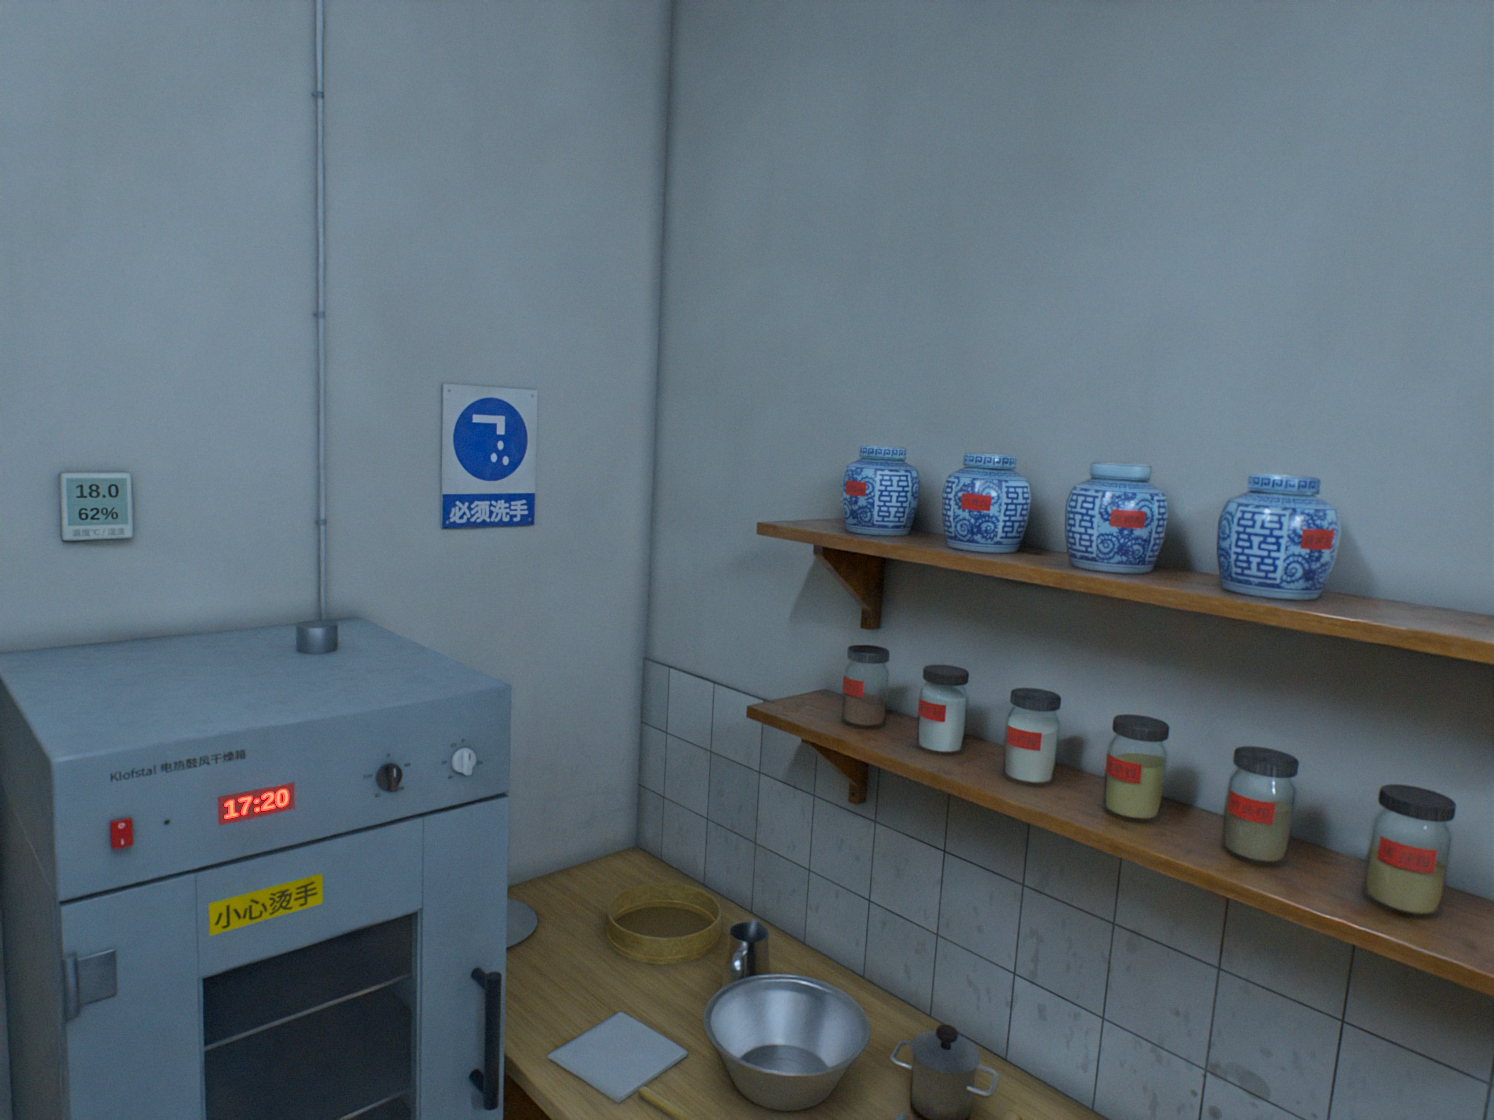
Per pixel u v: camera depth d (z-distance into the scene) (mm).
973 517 1394
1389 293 1149
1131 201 1366
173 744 1105
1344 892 1107
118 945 1094
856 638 1779
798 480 1863
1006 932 1574
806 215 1810
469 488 1885
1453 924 1045
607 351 2062
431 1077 1392
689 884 2126
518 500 1960
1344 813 1215
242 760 1158
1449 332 1110
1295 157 1214
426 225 1763
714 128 1978
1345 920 1041
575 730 2141
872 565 1695
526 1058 1529
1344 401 1190
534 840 2107
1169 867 1173
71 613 1477
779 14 1831
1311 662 1233
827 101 1758
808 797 1881
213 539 1596
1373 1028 1199
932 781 1422
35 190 1379
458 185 1793
